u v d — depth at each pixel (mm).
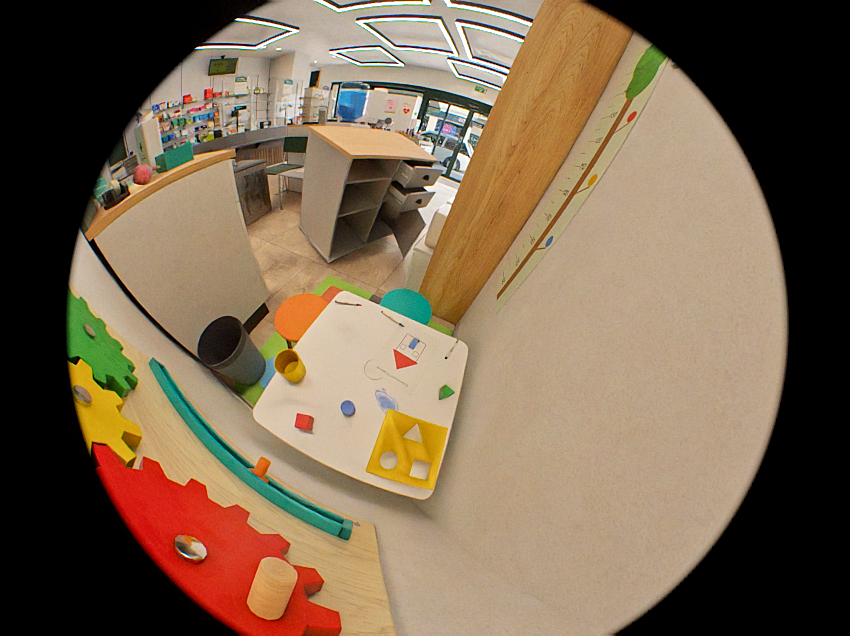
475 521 227
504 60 1144
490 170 588
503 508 200
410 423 370
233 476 109
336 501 256
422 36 919
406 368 539
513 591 74
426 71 2210
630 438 103
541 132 408
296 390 407
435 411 490
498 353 509
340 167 696
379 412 447
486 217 742
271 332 887
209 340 518
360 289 1257
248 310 769
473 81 2237
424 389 519
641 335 135
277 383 397
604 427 140
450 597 70
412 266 1093
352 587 53
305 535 95
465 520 249
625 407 126
